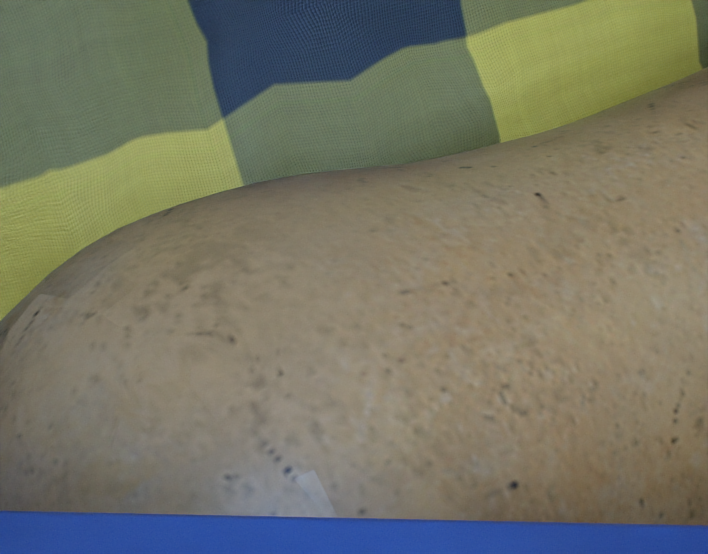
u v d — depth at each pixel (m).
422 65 0.174
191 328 0.110
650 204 0.129
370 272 0.114
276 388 0.106
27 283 0.154
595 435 0.114
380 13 0.172
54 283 0.121
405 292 0.113
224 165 0.164
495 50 0.178
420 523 0.078
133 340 0.110
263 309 0.110
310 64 0.169
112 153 0.159
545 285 0.119
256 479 0.104
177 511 0.104
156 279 0.114
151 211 0.160
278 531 0.076
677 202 0.130
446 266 0.117
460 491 0.106
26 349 0.116
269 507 0.103
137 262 0.117
